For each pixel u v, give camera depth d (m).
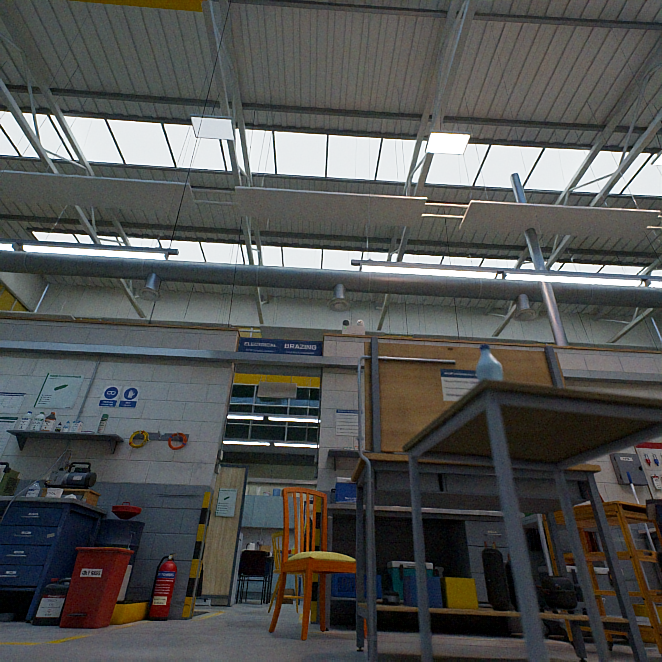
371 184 10.264
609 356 5.444
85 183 6.624
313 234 11.682
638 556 2.663
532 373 2.650
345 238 11.662
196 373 5.047
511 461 1.542
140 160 9.844
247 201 6.810
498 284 8.758
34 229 11.885
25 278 13.086
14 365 4.993
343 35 7.541
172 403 4.842
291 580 9.595
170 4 4.242
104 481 4.379
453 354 2.693
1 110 8.878
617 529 4.384
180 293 14.231
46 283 14.072
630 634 1.970
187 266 8.612
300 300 14.319
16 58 8.103
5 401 4.761
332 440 4.708
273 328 10.164
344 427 4.785
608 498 4.534
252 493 11.049
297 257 12.543
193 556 4.066
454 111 8.651
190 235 11.994
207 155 9.659
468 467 2.313
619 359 5.430
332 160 9.653
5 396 4.790
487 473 2.301
